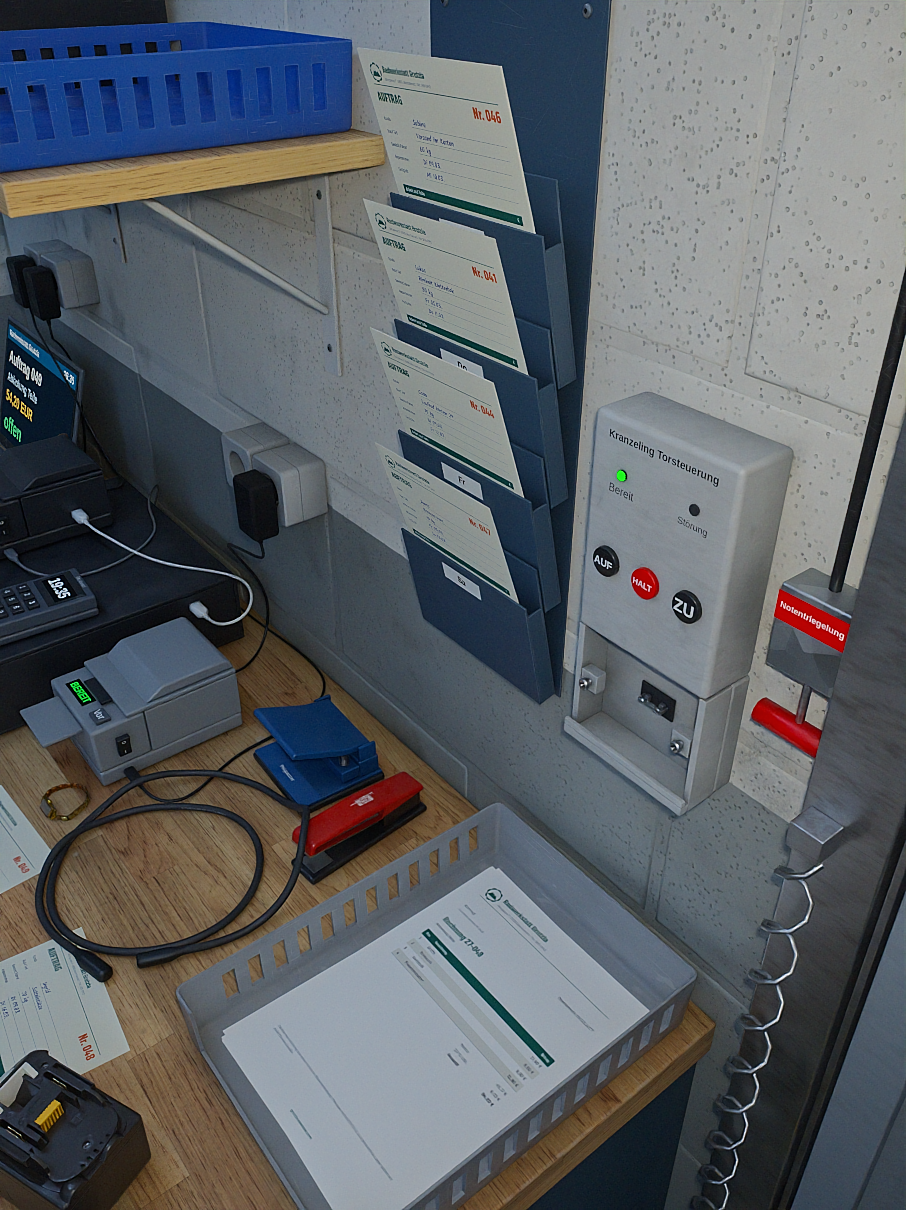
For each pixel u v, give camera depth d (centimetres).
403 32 75.0
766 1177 80.8
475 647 91.8
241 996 86.8
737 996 83.5
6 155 67.1
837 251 53.8
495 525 80.8
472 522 77.9
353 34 79.7
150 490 158.3
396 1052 83.4
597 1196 89.6
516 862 99.9
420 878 96.1
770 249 56.9
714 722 68.9
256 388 115.4
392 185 82.4
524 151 68.8
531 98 66.6
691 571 63.5
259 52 74.2
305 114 78.7
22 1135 70.3
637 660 75.4
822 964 67.1
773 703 66.7
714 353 62.6
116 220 129.6
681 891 84.4
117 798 106.9
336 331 96.0
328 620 121.8
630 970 89.9
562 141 65.8
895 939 61.3
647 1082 81.9
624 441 64.2
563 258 66.3
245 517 109.0
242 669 127.0
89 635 118.1
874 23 48.3
